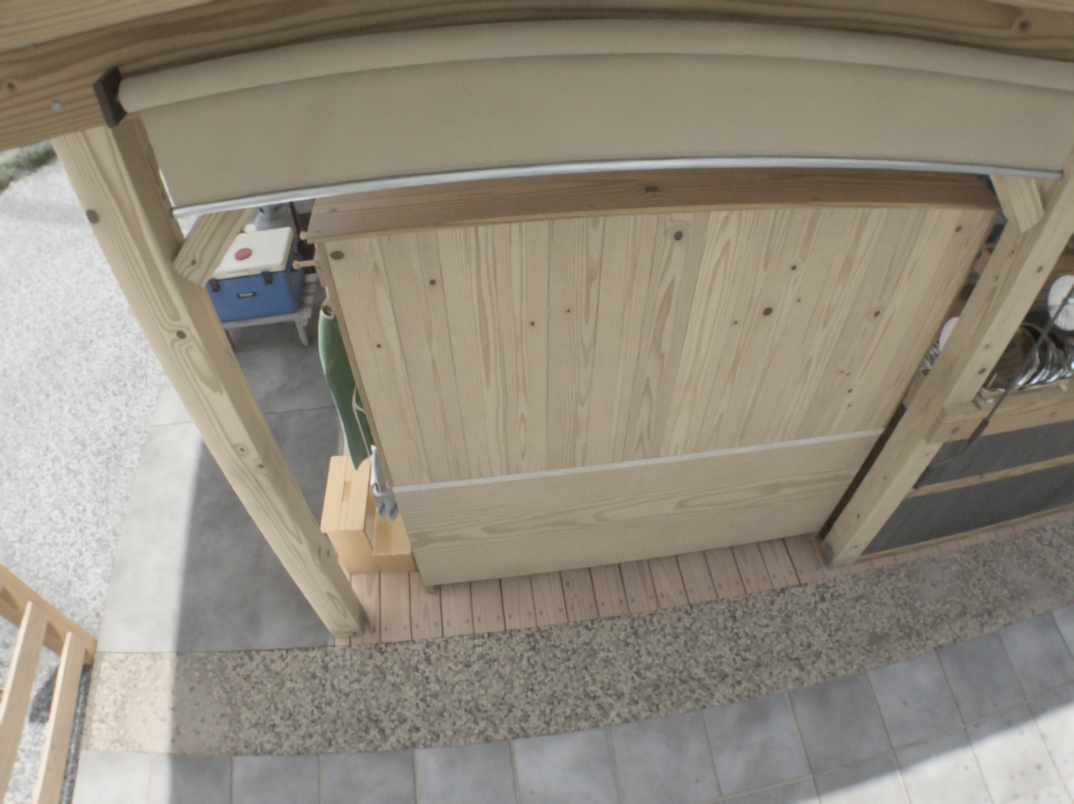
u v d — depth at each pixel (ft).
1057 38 3.470
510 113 3.620
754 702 8.667
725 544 9.980
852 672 8.891
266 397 12.527
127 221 3.868
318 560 7.510
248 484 6.208
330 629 9.065
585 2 3.213
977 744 7.913
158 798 7.495
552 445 7.395
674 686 8.896
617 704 8.727
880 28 3.421
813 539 10.409
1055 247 5.170
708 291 5.944
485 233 5.156
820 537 10.443
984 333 6.046
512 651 9.275
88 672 8.643
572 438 7.348
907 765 7.845
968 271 6.140
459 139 3.702
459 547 8.873
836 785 7.772
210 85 3.005
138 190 3.770
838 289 6.127
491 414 6.846
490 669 9.083
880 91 3.710
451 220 5.042
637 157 3.970
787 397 7.335
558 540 9.087
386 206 5.200
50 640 7.932
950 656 8.895
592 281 5.682
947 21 3.380
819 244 5.664
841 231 5.574
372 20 3.128
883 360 7.071
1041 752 7.696
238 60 2.975
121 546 10.209
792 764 8.028
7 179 20.083
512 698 8.804
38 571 9.763
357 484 9.381
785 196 5.347
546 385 6.623
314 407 12.353
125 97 2.932
